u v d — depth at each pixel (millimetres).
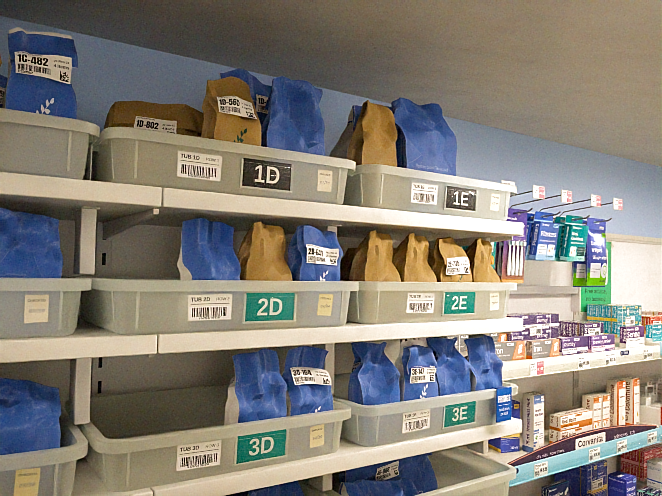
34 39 775
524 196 1887
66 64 774
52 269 783
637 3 969
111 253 1137
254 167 908
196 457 847
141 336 802
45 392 798
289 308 924
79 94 1138
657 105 1541
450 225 1140
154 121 959
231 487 870
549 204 1960
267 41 1169
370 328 1024
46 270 777
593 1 967
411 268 1111
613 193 2181
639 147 2043
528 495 1823
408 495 1164
